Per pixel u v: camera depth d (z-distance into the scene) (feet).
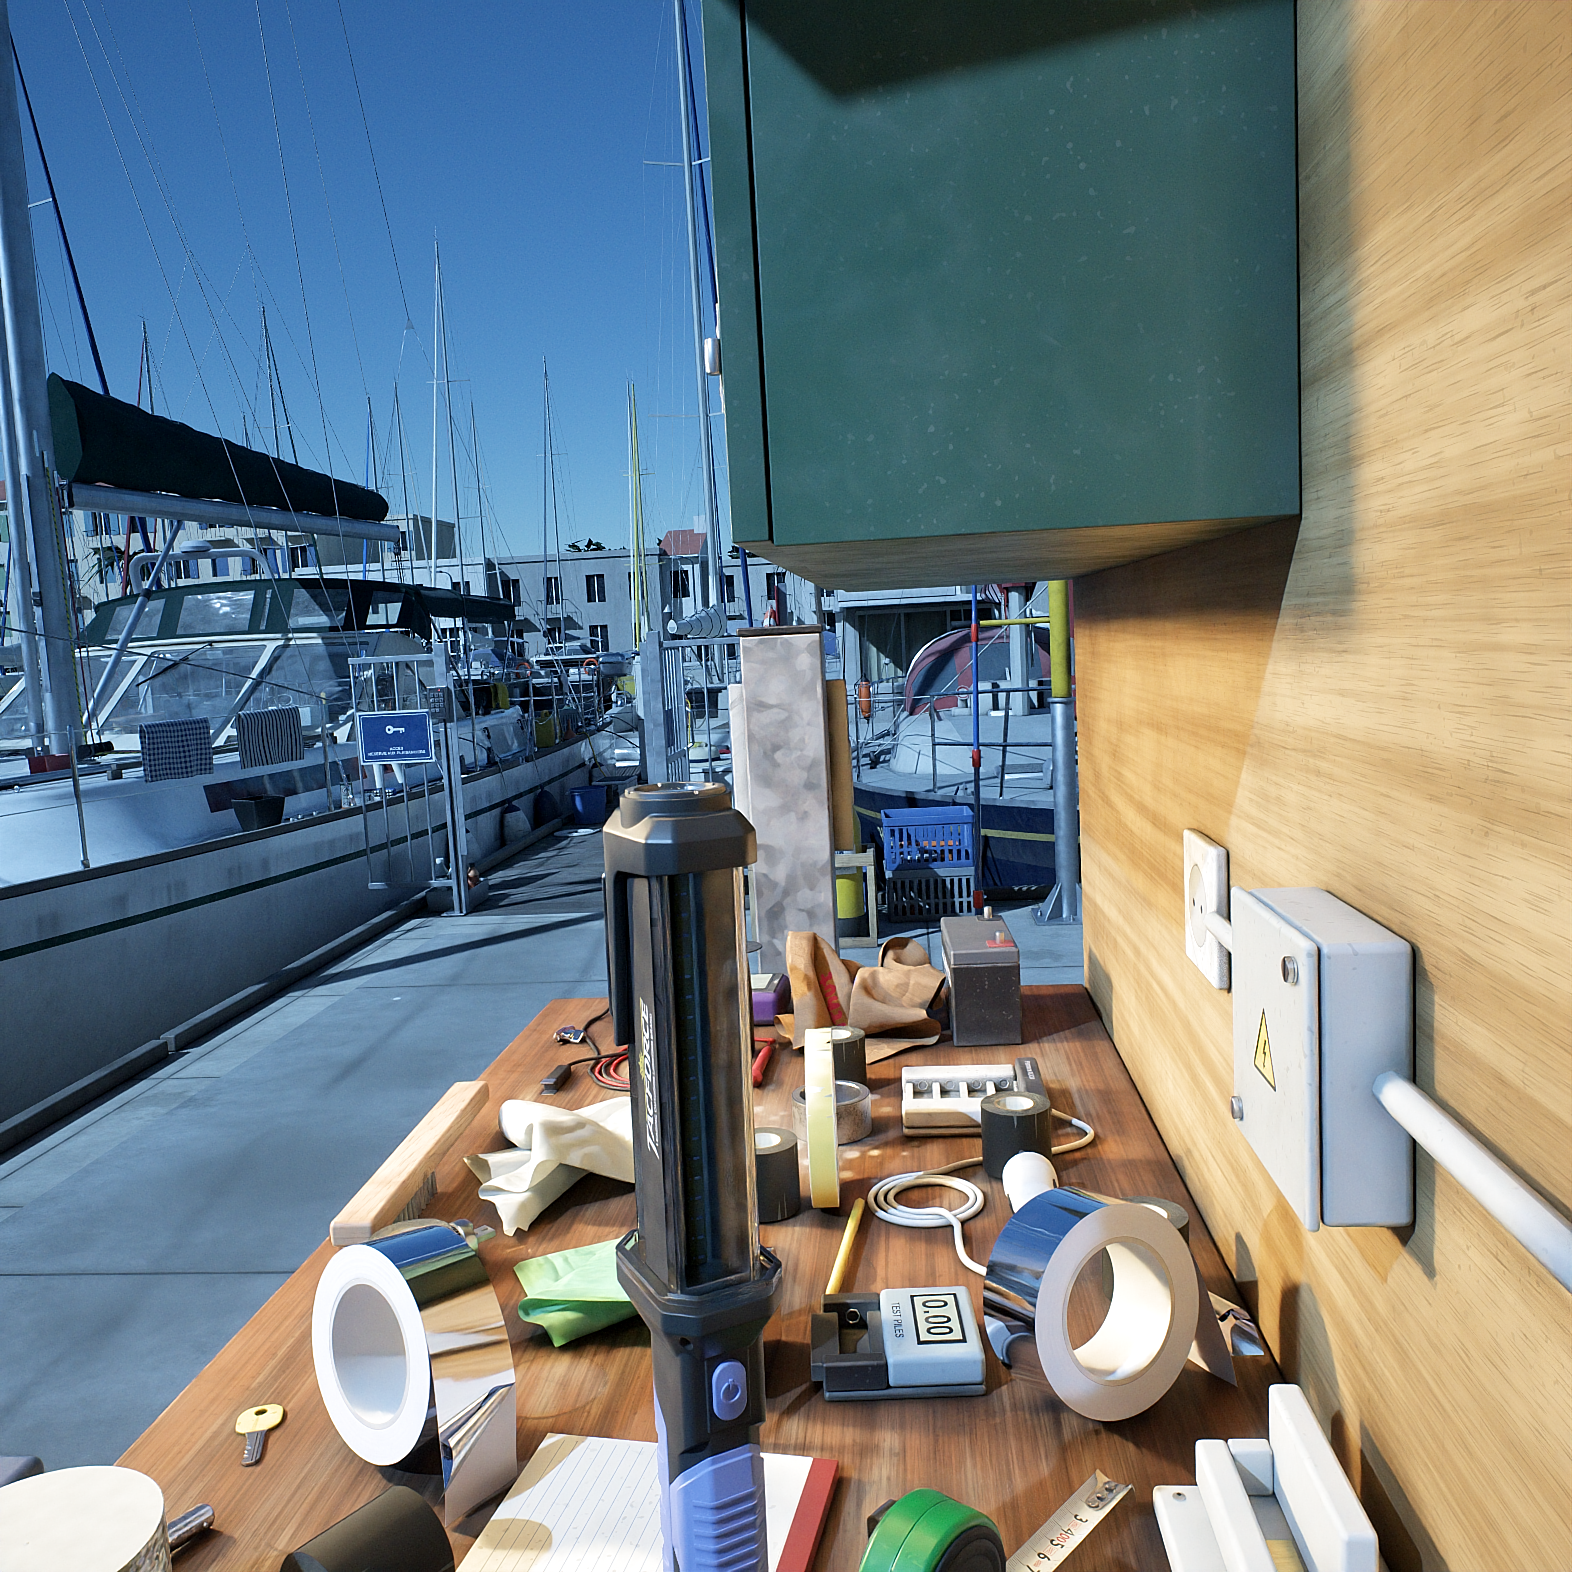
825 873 5.351
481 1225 3.031
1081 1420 2.171
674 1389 1.479
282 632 30.970
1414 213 1.499
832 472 2.013
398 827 24.656
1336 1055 1.604
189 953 19.400
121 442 25.943
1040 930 18.303
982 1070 3.668
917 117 1.943
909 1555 1.555
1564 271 1.173
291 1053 14.463
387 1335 2.278
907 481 2.004
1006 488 1.992
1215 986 2.542
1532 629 1.262
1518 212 1.253
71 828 18.775
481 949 19.005
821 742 5.292
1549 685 1.233
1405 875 1.615
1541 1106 1.286
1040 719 32.714
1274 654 2.143
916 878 19.184
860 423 2.001
